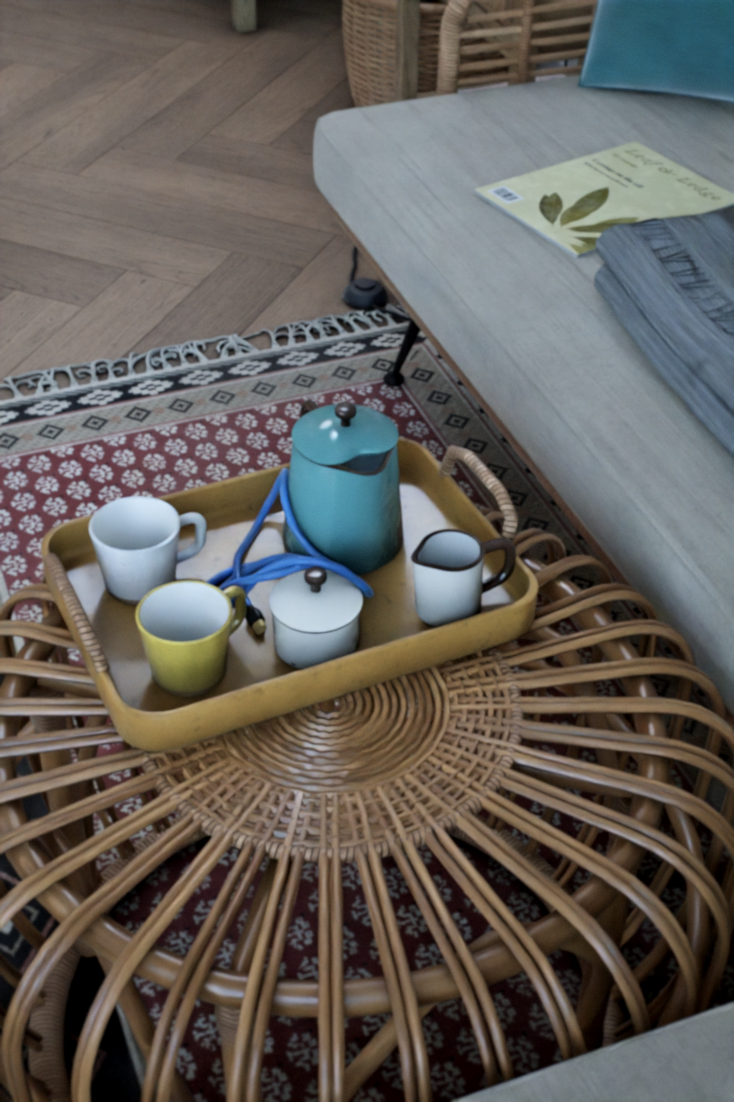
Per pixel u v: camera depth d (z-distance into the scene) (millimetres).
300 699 1259
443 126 2151
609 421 1603
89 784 1491
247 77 3396
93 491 2225
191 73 3407
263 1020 1051
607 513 1558
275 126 3204
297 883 1137
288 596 1275
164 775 1213
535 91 2257
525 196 1966
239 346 2532
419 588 1315
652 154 2066
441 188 2004
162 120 3216
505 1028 1555
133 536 1379
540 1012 1570
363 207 2043
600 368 1674
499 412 1767
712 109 2203
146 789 1206
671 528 1477
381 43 3022
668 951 1495
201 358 2503
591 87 2261
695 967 1150
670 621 1483
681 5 2118
